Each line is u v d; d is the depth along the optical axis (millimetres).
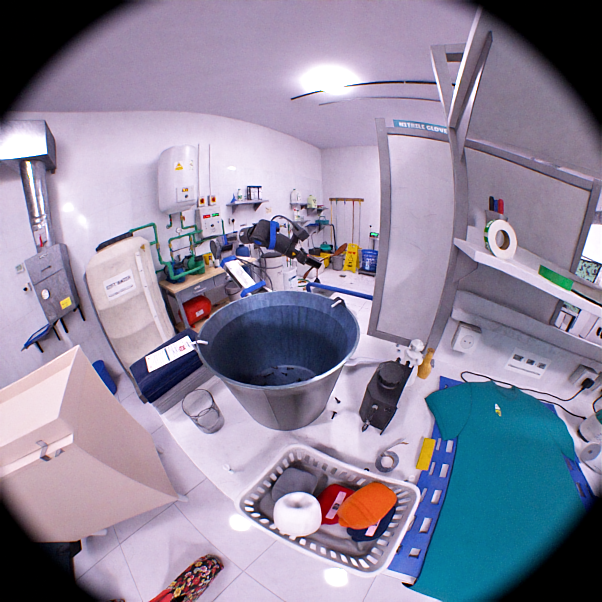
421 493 189
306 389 279
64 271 617
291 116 1848
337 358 441
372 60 440
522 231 238
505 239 179
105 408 458
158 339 1354
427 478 217
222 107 1265
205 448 336
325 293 3181
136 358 1194
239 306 484
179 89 608
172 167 1172
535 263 200
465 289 467
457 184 292
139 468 409
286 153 2813
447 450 267
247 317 502
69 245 704
